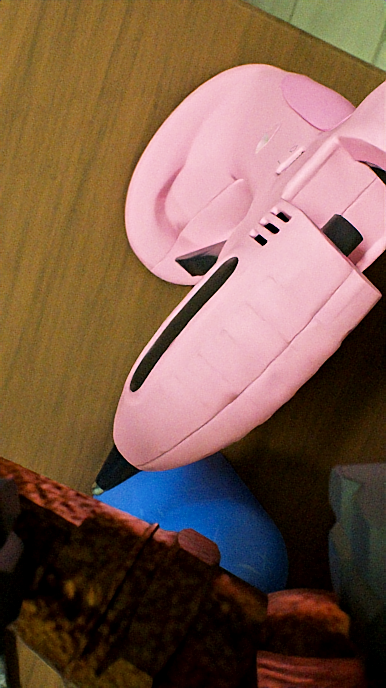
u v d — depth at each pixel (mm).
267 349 150
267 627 79
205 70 264
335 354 324
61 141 255
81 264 272
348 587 72
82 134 257
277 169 187
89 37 247
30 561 80
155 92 260
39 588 78
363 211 172
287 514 344
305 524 350
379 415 344
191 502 245
